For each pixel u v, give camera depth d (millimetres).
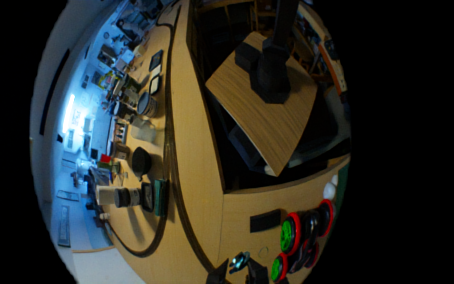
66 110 1499
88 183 1320
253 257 198
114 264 386
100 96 3324
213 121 1502
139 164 509
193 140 411
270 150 288
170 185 422
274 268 119
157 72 627
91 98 3172
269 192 240
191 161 397
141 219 471
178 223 367
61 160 1440
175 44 637
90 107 3151
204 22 1758
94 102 3347
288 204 191
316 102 641
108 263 353
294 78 255
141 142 577
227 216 290
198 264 281
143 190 478
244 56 343
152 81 622
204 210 333
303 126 220
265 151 297
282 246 128
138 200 451
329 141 269
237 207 282
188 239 326
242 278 181
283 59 195
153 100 527
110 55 2798
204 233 310
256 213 245
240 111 370
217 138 1424
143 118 614
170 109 498
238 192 314
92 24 863
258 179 1047
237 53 362
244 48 348
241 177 1163
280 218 180
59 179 938
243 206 273
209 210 324
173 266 322
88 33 858
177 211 381
